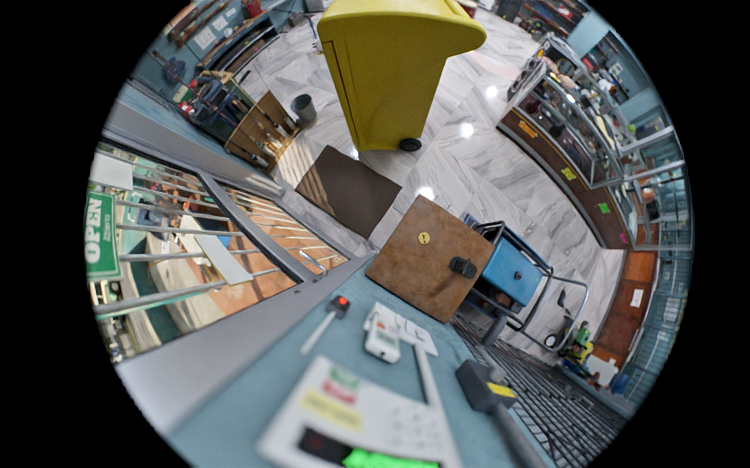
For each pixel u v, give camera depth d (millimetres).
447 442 101
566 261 1600
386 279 664
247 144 1246
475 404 196
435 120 1658
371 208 1622
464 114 1661
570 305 1579
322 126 1660
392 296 637
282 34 1762
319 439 63
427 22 387
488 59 1701
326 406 96
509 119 1396
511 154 1645
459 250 666
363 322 329
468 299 1398
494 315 1341
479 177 1635
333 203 1623
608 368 750
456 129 1654
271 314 182
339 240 1620
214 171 758
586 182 1187
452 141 1649
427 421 120
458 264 630
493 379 238
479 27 359
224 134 1247
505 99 1673
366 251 1615
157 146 300
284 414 70
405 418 119
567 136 1209
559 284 1592
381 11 346
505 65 1699
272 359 129
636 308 840
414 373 247
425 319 596
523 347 1568
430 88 844
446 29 409
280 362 132
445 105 1665
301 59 1711
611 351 972
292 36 1750
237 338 116
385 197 1623
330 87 1681
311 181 1633
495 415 169
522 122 1307
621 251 1592
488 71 1690
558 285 1591
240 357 101
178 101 694
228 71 1507
